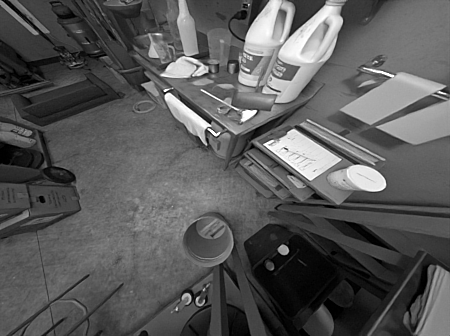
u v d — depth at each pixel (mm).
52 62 2384
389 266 787
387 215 459
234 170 1266
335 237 452
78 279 867
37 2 1838
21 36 2000
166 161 1323
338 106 521
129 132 1526
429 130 340
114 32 1790
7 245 966
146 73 766
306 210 777
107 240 978
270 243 732
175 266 897
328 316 676
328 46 315
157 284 851
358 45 378
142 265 901
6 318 779
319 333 648
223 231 1000
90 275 876
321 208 713
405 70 348
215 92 554
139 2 902
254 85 556
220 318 413
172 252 938
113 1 955
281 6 348
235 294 692
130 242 971
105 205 1107
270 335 619
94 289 841
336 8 276
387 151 502
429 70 323
